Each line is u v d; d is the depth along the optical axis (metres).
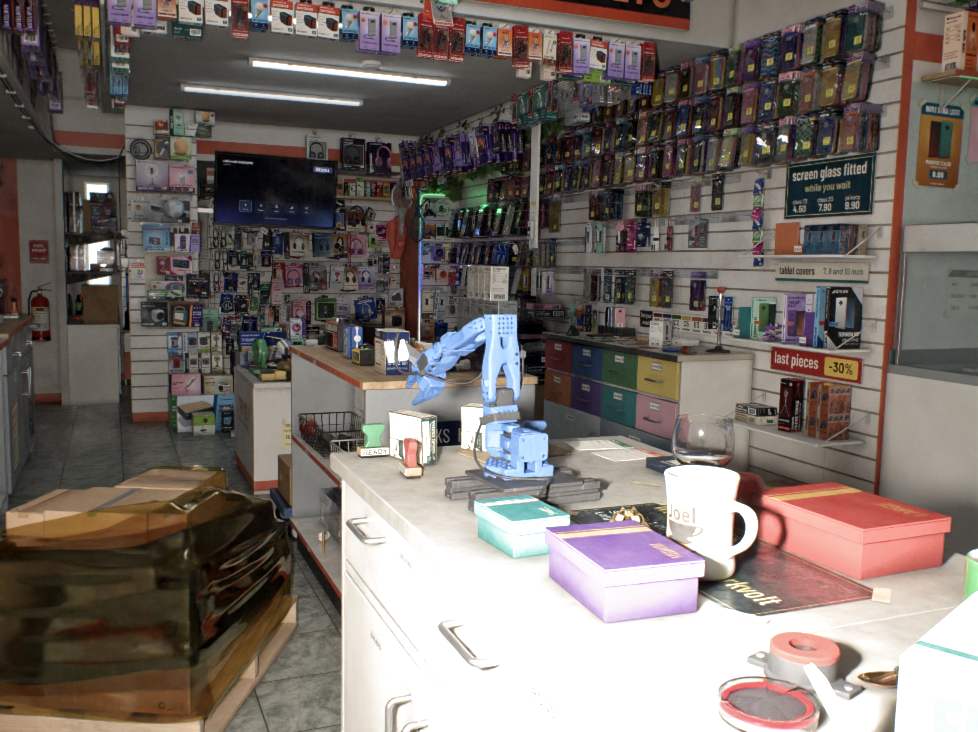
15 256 7.869
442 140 7.083
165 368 7.227
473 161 6.767
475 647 1.112
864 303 3.969
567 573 1.025
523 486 1.364
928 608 1.000
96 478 5.346
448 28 4.135
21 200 7.842
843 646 0.894
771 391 4.565
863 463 3.997
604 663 0.845
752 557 1.164
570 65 4.383
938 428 3.651
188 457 5.961
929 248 3.694
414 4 4.123
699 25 4.697
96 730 2.363
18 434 4.982
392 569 1.443
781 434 4.100
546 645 0.883
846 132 3.792
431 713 1.278
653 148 5.168
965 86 3.870
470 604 1.125
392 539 1.439
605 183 5.633
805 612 0.981
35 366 8.026
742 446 4.701
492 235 7.493
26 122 5.648
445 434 2.958
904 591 1.052
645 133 5.219
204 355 7.041
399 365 3.035
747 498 1.283
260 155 7.062
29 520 2.461
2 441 4.510
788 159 4.159
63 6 5.961
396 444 1.705
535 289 6.592
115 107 5.483
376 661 1.549
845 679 0.822
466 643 1.141
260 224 7.188
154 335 7.181
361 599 1.635
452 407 2.958
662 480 1.579
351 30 3.972
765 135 4.271
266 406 5.012
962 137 3.908
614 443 1.894
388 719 1.355
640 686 0.800
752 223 4.649
